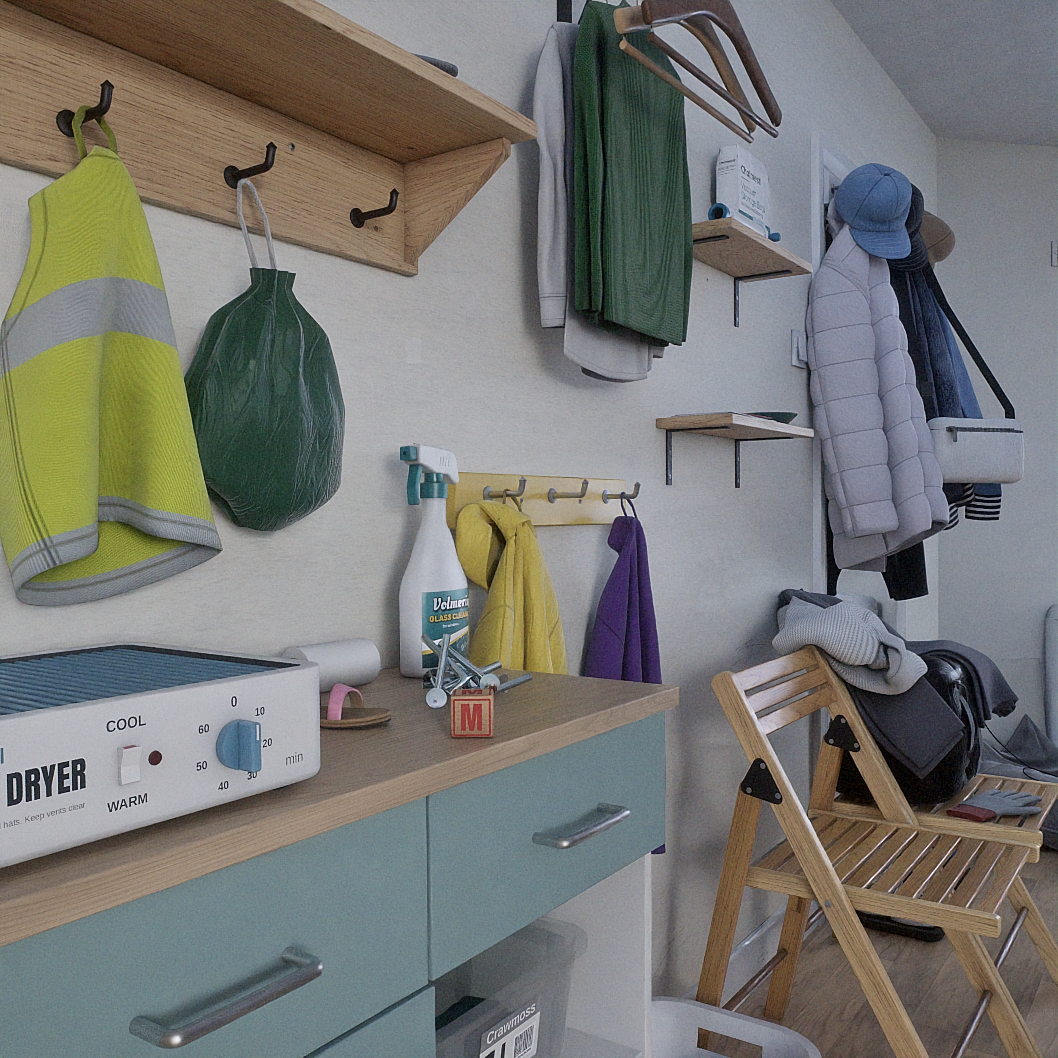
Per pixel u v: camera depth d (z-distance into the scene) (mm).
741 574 2158
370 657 1104
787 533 2384
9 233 856
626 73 1450
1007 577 3703
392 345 1253
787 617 2173
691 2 1337
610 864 1003
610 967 1129
